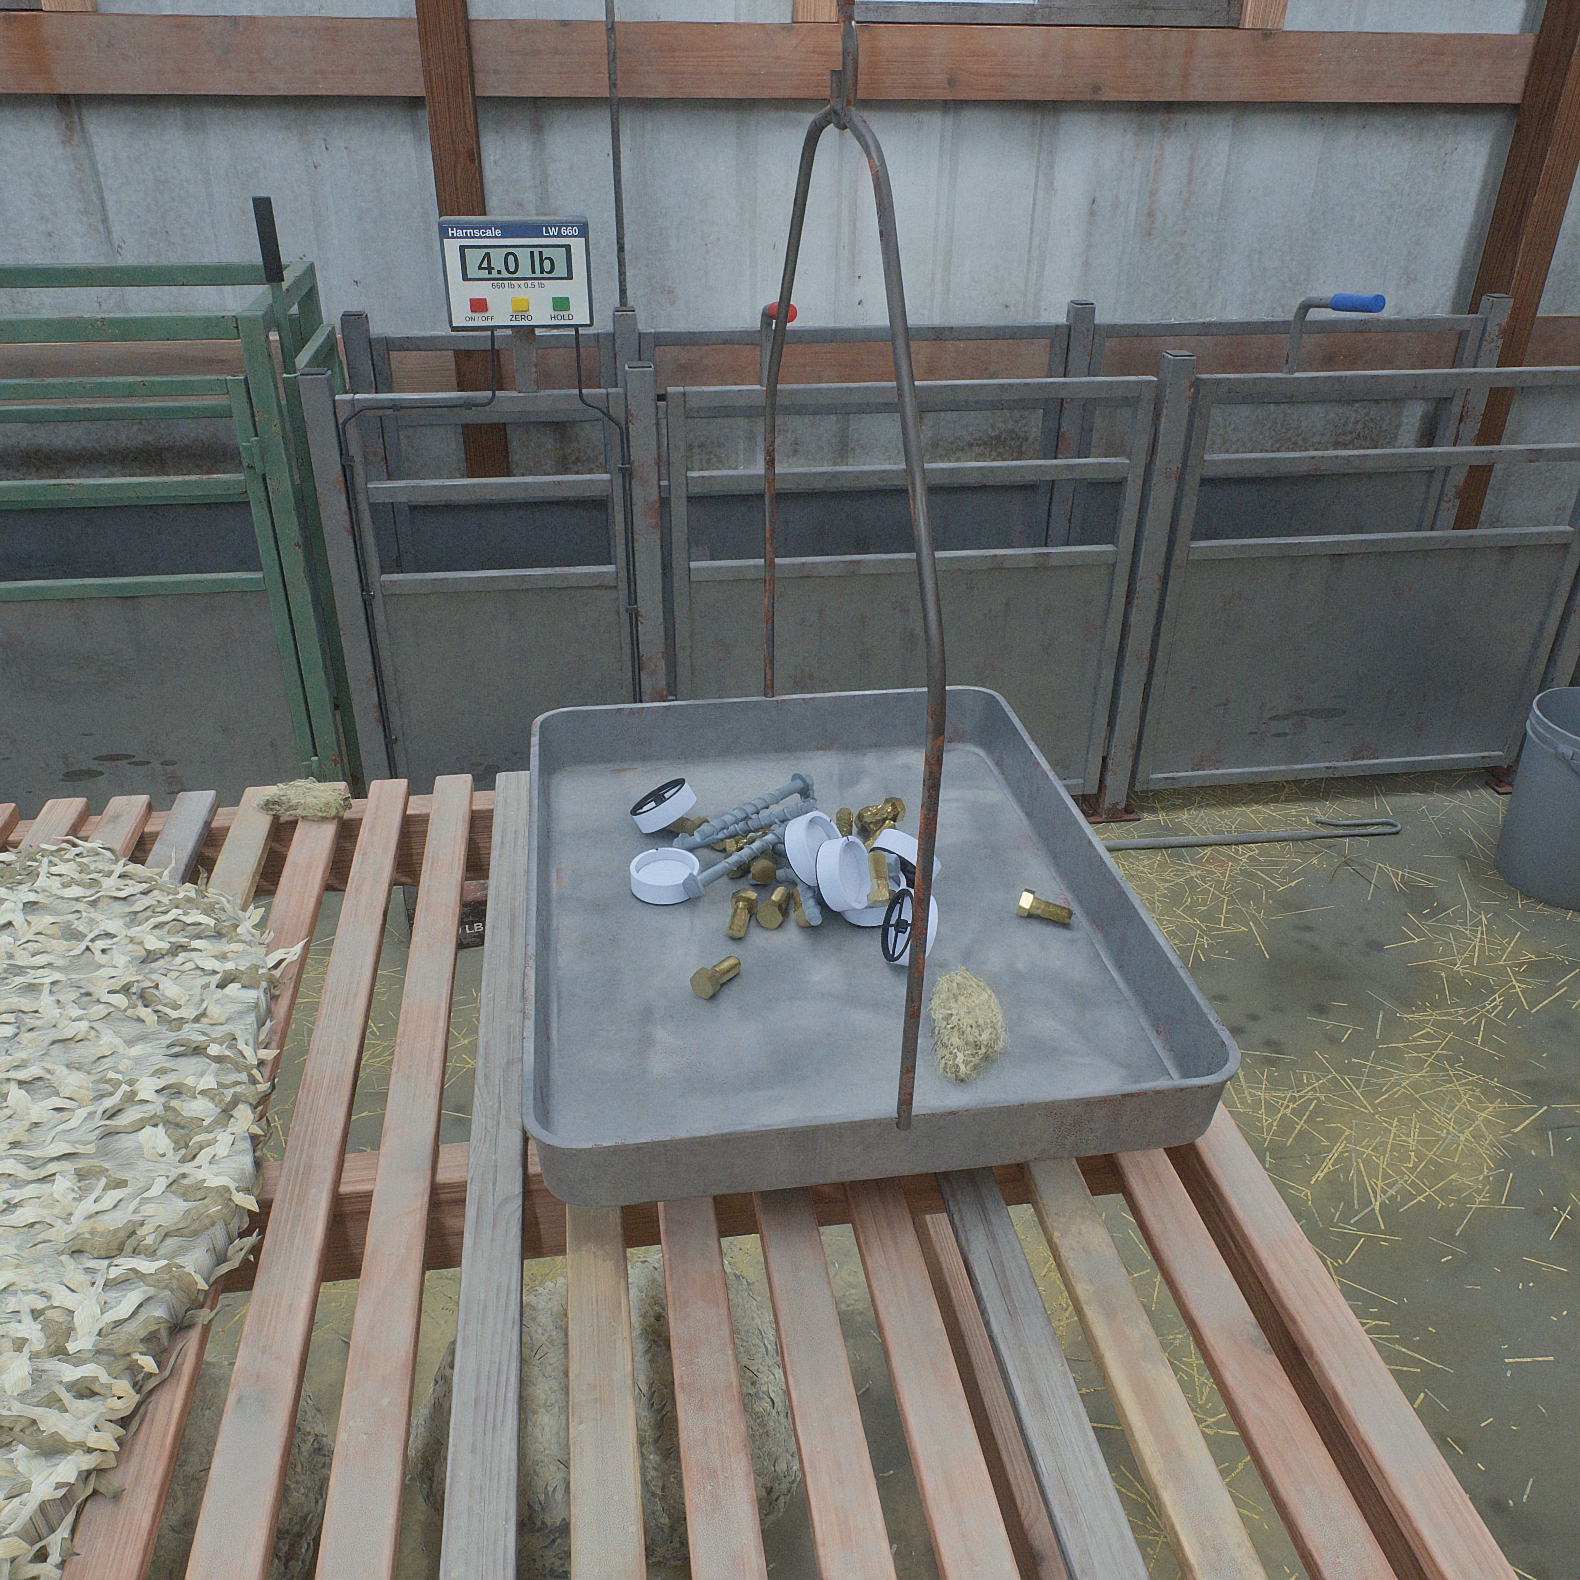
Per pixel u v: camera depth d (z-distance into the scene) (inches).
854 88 28.26
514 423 123.71
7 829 51.54
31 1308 30.43
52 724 98.35
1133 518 102.96
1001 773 47.64
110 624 95.33
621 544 97.77
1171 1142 31.85
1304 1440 29.38
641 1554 27.04
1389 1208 78.63
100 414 107.65
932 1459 28.88
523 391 91.58
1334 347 129.41
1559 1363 69.59
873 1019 35.97
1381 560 108.75
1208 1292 32.79
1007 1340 31.52
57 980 40.73
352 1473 28.44
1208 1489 28.36
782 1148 29.88
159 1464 28.58
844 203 119.23
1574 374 102.64
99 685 97.43
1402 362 131.22
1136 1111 31.02
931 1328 31.79
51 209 109.56
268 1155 81.15
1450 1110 85.85
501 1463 28.68
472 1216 34.59
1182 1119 31.43
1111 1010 36.42
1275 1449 29.18
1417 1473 28.74
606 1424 29.51
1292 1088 87.46
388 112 109.80
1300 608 109.83
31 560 112.96
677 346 119.99
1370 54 116.68
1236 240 125.46
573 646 101.75
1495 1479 63.96
